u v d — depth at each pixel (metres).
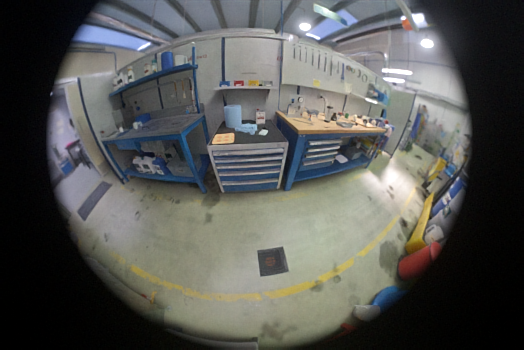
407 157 1.539
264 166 1.008
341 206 0.954
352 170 1.495
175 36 5.159
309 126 0.915
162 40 2.298
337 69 1.154
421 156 1.387
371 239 0.479
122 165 0.945
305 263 0.501
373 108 1.644
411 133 1.506
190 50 0.911
